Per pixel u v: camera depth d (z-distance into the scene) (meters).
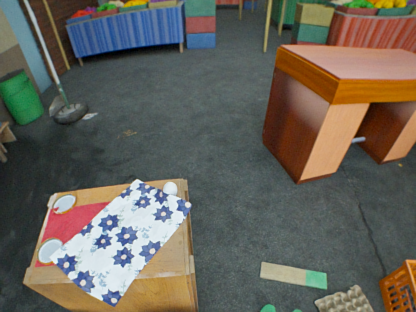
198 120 2.039
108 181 1.664
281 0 3.624
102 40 3.069
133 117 2.164
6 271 1.299
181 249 0.591
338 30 2.467
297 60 1.081
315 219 1.354
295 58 1.089
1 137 2.102
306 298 1.098
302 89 1.144
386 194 1.431
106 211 0.677
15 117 2.276
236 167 1.649
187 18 2.979
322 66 0.958
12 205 1.625
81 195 0.728
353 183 1.503
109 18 2.781
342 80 0.888
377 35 2.379
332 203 1.414
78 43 3.073
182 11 2.958
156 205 0.677
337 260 1.194
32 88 2.189
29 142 2.131
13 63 2.246
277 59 1.236
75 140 2.032
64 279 0.565
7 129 2.070
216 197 1.501
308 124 1.205
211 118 2.046
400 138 1.361
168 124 2.035
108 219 0.660
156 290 0.633
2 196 1.700
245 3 6.236
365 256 1.190
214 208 1.451
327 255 1.216
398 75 0.950
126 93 2.516
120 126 2.088
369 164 1.609
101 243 0.616
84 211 0.687
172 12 2.741
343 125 1.143
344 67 0.967
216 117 2.052
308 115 1.178
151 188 0.712
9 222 1.528
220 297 1.138
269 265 1.196
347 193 1.454
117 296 0.564
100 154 1.863
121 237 0.623
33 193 1.674
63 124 2.224
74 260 0.592
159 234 0.620
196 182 1.589
